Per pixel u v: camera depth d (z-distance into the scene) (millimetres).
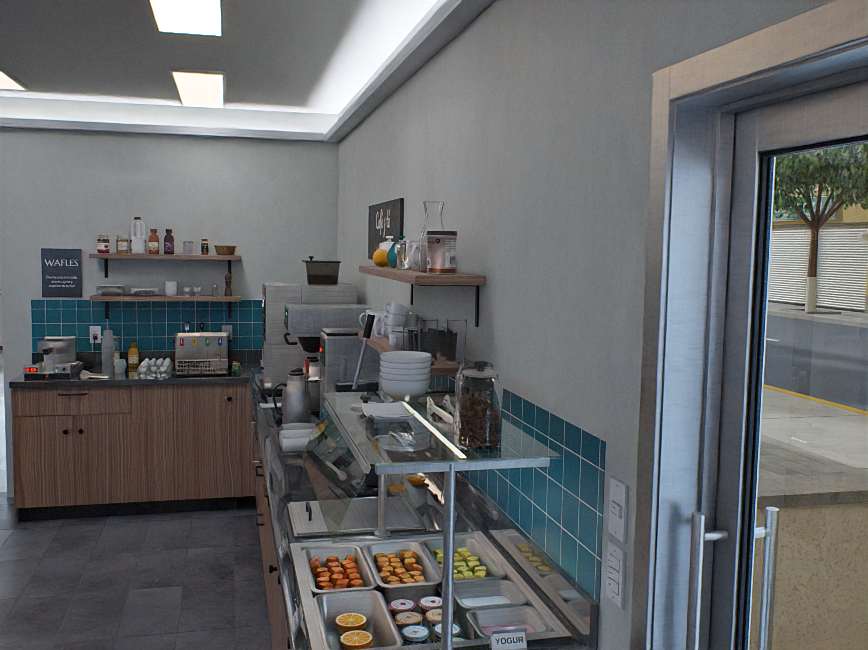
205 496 5577
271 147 6069
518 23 2353
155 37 3927
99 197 5829
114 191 5848
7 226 5709
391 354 2465
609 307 1801
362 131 5064
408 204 3790
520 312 2348
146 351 5976
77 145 5765
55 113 5714
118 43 4060
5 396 5806
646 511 1613
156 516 5516
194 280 6029
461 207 2934
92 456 5385
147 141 5868
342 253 5969
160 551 4895
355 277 5368
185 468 5530
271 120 6052
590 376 1897
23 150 5689
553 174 2106
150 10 3388
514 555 2340
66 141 5747
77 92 5430
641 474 1631
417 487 3073
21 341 5797
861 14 1061
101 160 5810
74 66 4617
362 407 2186
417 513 2775
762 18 1282
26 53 4314
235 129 5903
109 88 5267
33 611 4078
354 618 2048
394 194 4106
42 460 5317
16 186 5700
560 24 2057
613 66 1777
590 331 1896
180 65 4542
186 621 3999
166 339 6020
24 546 4938
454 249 2702
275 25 3673
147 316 5975
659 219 1559
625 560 1729
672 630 1623
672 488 1594
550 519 2131
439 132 3232
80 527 5280
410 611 2102
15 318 5775
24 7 3457
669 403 1575
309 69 4588
